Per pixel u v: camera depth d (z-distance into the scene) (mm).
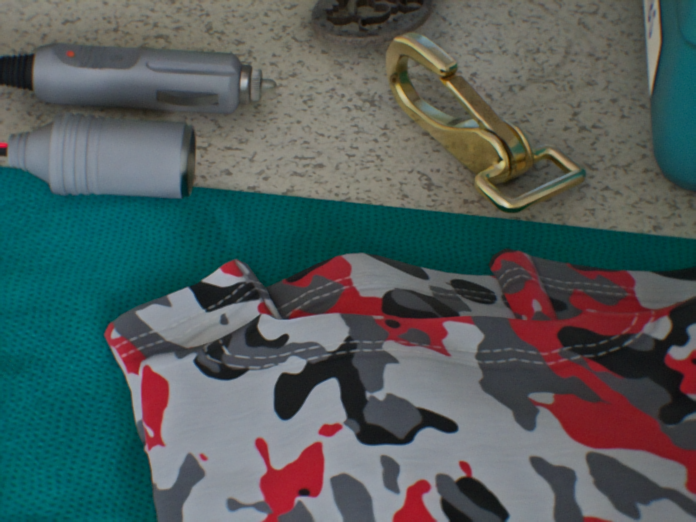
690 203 576
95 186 545
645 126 609
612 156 594
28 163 547
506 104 614
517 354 470
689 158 568
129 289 525
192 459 445
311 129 595
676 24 561
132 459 471
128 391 491
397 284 495
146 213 553
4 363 497
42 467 467
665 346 477
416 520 409
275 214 557
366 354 456
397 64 599
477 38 646
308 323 472
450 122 588
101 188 546
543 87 623
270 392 456
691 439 437
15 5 644
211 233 547
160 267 533
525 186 578
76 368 497
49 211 551
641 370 470
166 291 525
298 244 546
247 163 578
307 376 455
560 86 625
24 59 589
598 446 432
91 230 545
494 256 526
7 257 532
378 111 606
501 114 609
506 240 554
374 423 433
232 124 595
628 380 466
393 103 610
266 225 552
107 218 550
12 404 485
